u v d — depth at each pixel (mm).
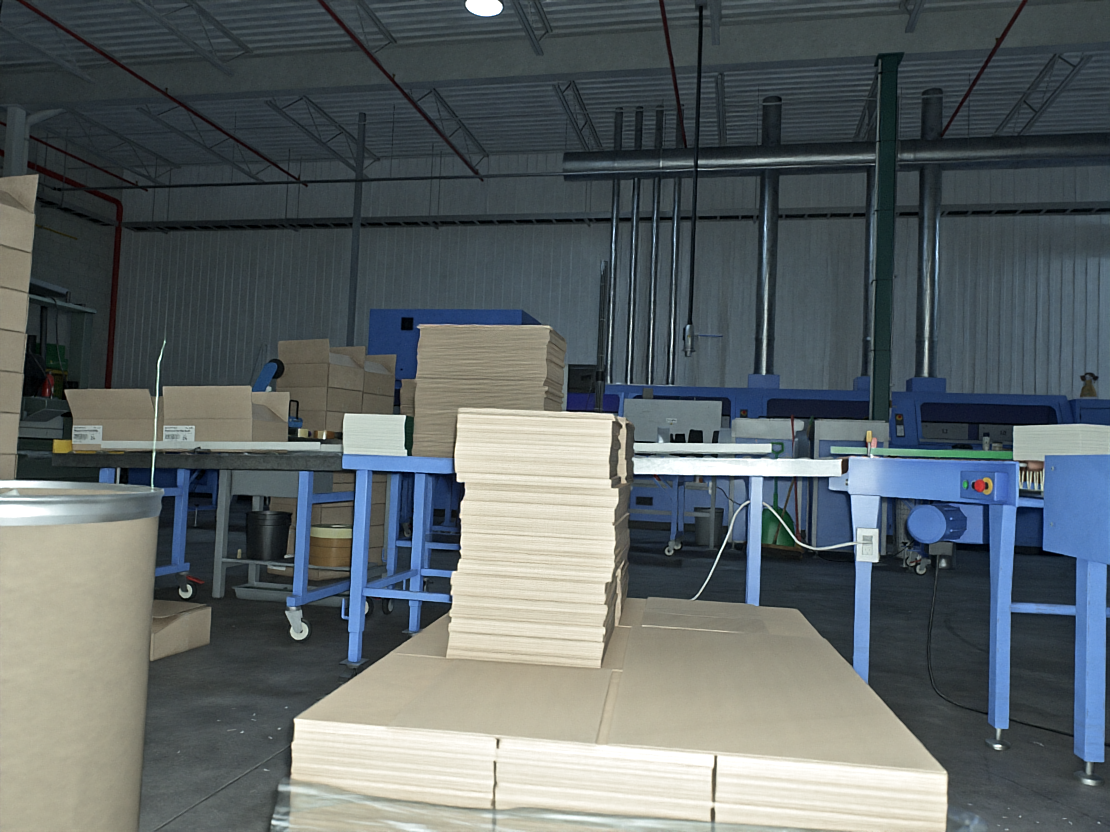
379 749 1140
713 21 7932
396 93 10906
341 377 5216
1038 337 11225
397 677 1392
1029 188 11347
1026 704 2988
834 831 1062
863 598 2928
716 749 1096
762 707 1296
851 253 11795
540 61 9147
